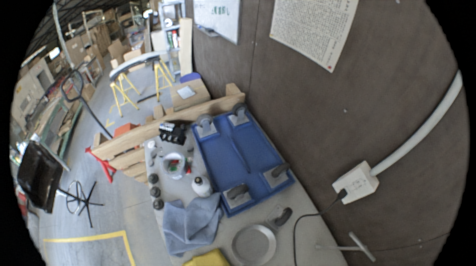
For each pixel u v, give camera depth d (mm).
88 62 1914
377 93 183
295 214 461
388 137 183
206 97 1394
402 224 133
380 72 158
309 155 462
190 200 474
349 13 148
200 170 551
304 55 326
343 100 274
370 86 193
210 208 425
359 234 280
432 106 66
